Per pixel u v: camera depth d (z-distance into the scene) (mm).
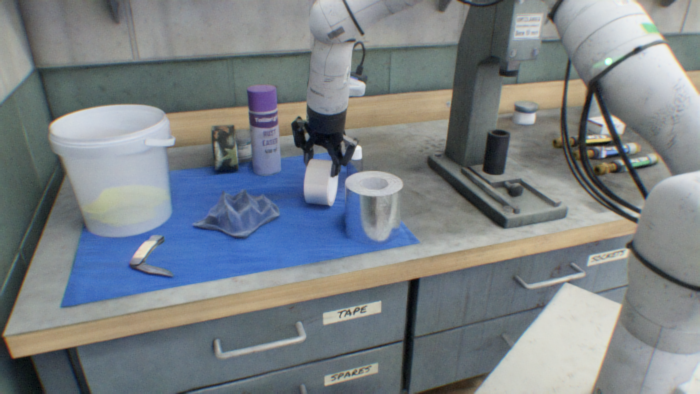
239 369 877
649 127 546
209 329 817
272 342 826
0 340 754
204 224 948
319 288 838
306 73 1381
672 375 539
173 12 1205
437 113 1549
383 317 934
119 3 1159
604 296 1136
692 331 509
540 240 963
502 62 995
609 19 543
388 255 885
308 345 904
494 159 1069
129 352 787
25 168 988
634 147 1309
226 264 851
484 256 932
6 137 907
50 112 1216
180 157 1271
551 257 1014
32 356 754
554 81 1658
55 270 831
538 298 1060
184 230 949
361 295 892
